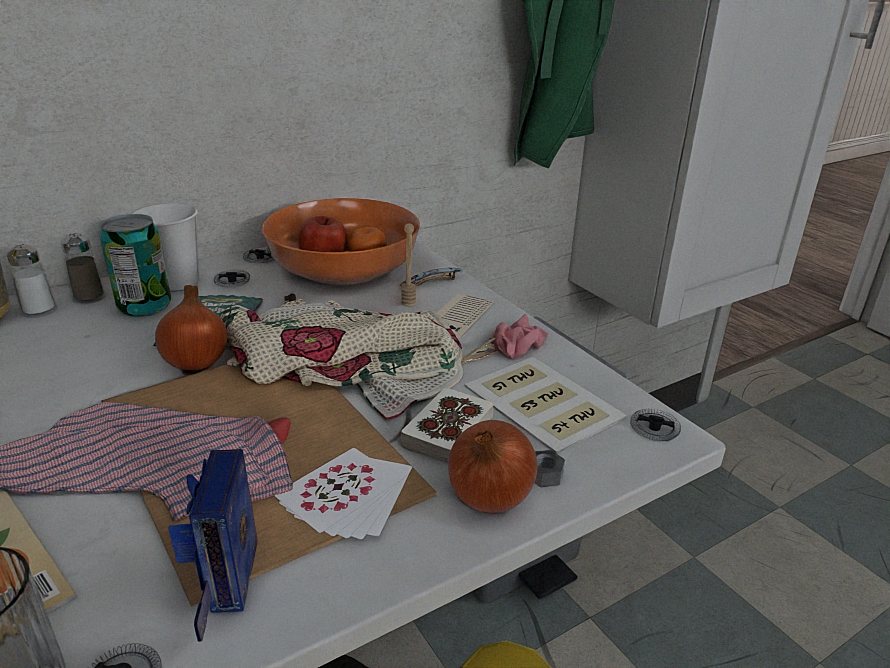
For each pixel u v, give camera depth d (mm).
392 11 1049
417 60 1106
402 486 596
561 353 810
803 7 1167
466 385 740
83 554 527
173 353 716
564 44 1133
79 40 852
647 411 699
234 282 956
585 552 1518
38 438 640
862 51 4141
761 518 1621
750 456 1822
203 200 1021
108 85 891
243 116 999
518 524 567
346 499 578
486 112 1218
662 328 1792
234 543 459
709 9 1066
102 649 457
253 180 1048
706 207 1262
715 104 1142
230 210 1049
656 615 1376
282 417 638
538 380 752
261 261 1020
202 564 456
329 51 1024
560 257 1476
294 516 561
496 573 543
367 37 1046
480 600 1391
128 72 896
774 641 1329
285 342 743
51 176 901
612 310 1649
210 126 981
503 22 1158
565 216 1431
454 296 934
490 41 1161
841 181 4105
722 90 1136
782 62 1200
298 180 1087
